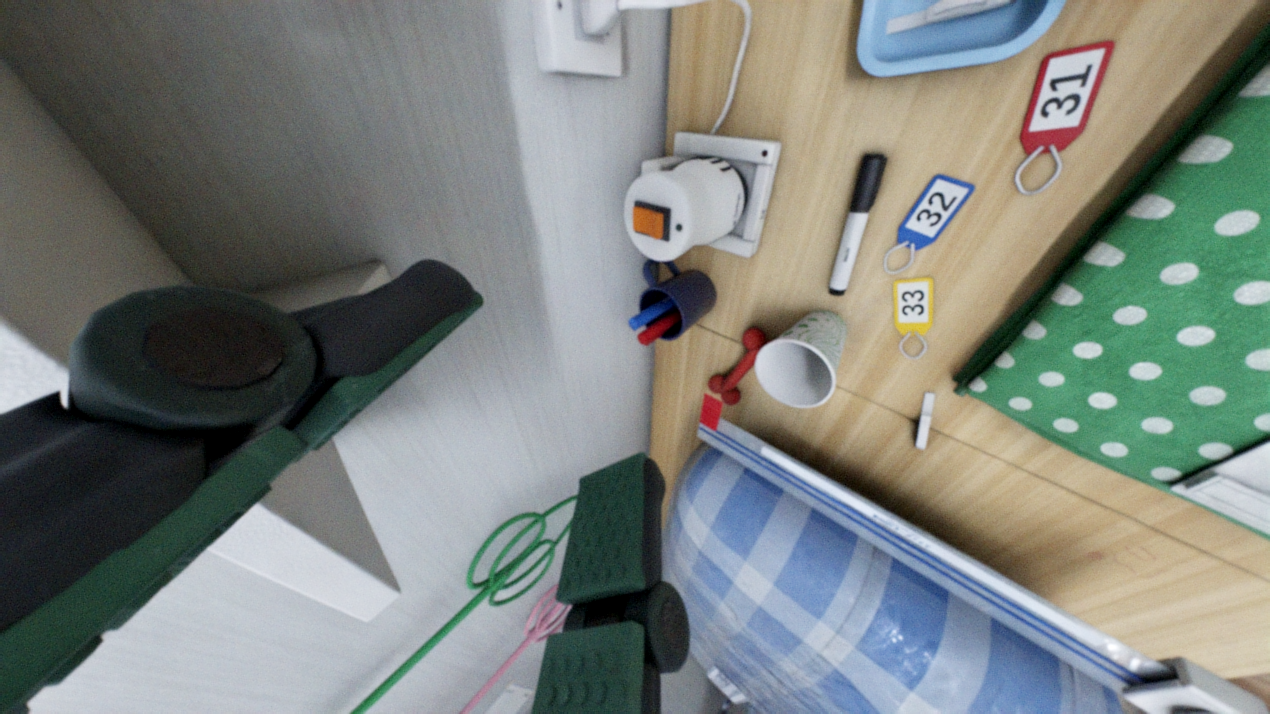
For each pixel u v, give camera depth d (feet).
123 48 0.407
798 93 0.951
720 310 1.542
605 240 1.354
